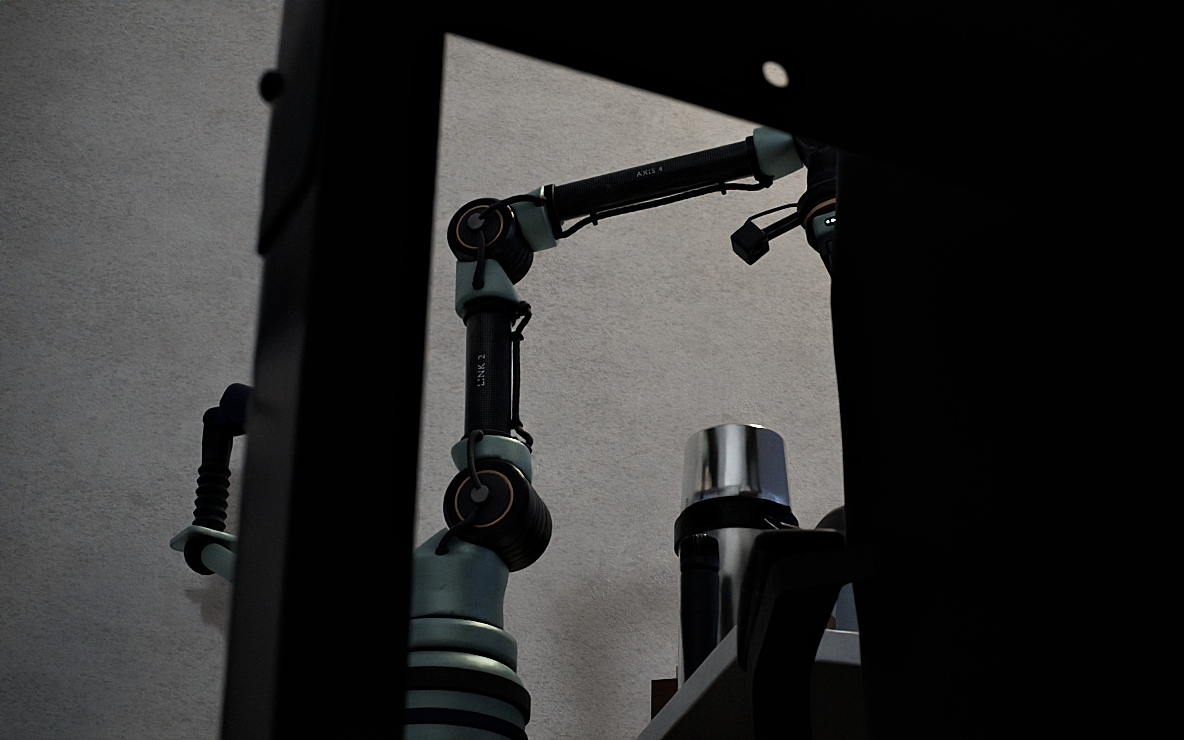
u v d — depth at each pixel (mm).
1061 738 1169
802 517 2508
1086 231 1212
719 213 2660
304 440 640
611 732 2338
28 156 2462
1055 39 778
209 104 2550
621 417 2507
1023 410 1215
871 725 1222
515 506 1780
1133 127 827
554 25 745
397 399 660
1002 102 814
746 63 777
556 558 2411
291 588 619
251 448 618
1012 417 1216
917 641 1211
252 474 611
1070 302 1214
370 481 645
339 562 629
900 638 1219
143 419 2360
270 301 633
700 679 1579
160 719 2221
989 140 817
